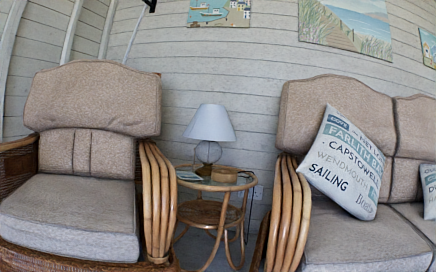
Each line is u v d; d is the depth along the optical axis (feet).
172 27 5.007
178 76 5.038
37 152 3.145
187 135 3.570
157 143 5.240
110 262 1.838
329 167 2.386
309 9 4.297
